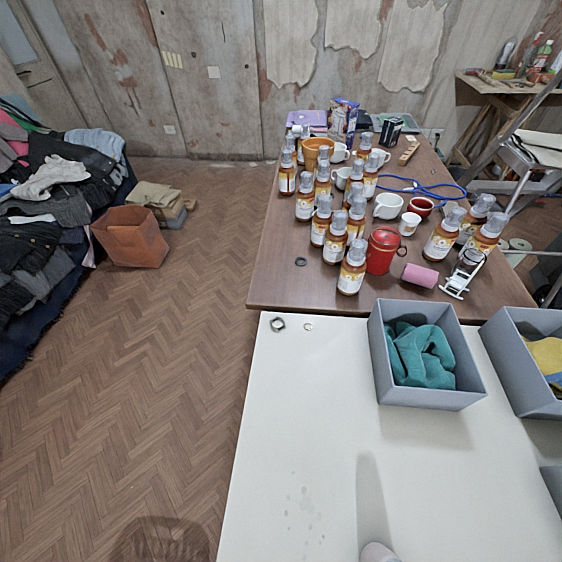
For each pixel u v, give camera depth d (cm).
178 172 283.4
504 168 230.8
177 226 214.8
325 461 48.3
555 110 239.0
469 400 47.9
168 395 130.0
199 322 157.6
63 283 159.2
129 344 148.9
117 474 109.4
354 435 51.0
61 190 161.0
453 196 105.2
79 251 169.9
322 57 226.8
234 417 122.8
